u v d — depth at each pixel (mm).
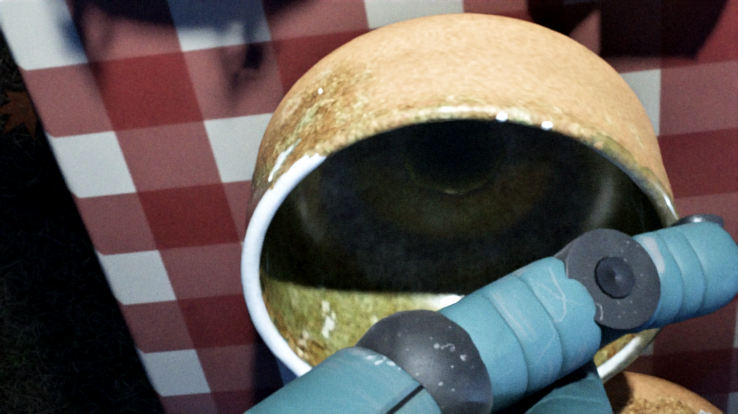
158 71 354
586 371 184
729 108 359
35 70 355
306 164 284
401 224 377
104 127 370
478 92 277
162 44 348
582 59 302
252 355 442
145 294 421
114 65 353
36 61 353
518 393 165
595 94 291
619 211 354
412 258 383
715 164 374
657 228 320
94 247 411
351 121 281
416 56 291
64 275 1673
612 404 395
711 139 368
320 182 361
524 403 177
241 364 446
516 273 172
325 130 286
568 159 356
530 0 335
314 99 300
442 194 369
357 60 300
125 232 400
